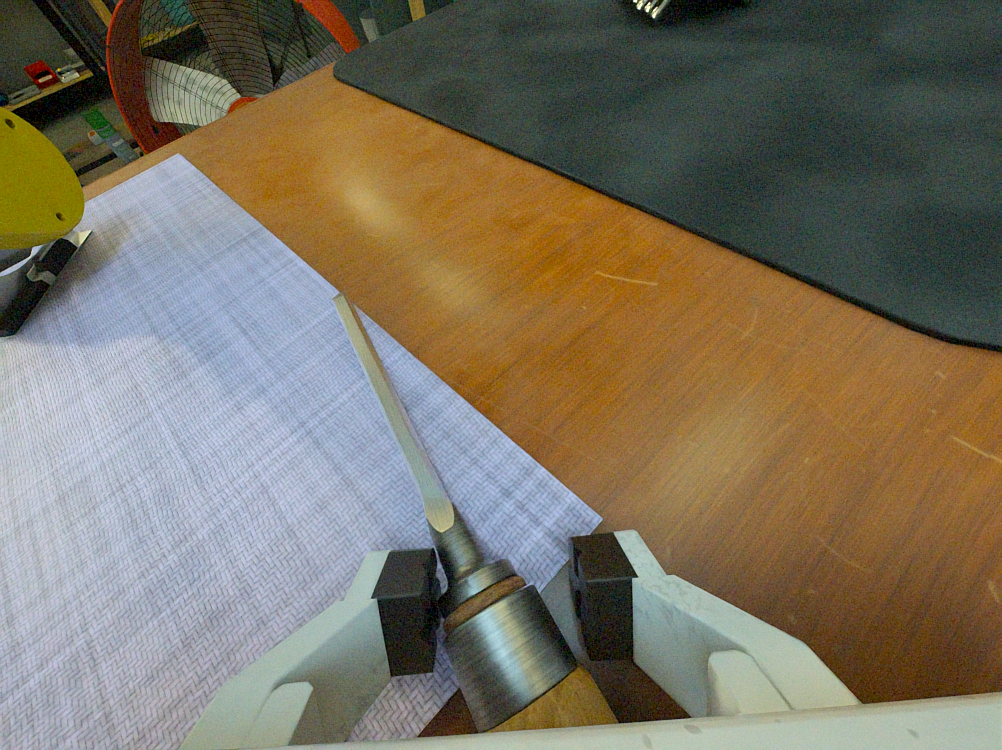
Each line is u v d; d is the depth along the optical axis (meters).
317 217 0.192
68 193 0.176
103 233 0.214
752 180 0.154
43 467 0.134
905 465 0.095
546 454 0.111
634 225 0.155
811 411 0.106
